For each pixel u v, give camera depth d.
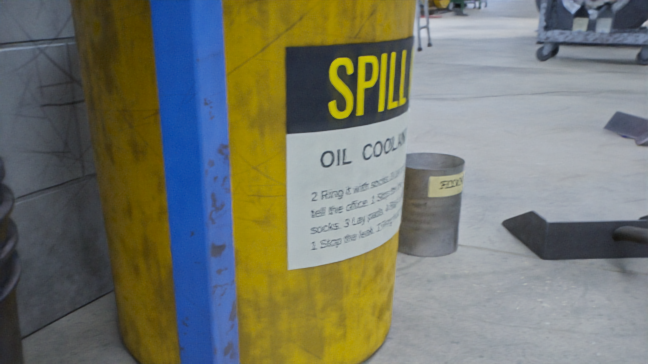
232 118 0.741
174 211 0.573
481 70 4.122
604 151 2.137
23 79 0.946
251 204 0.781
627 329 1.042
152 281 0.855
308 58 0.730
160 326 0.878
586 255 1.303
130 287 0.893
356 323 0.903
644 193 1.711
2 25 0.903
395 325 1.058
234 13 0.699
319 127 0.764
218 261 0.588
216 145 0.557
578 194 1.706
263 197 0.778
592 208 1.600
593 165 1.974
